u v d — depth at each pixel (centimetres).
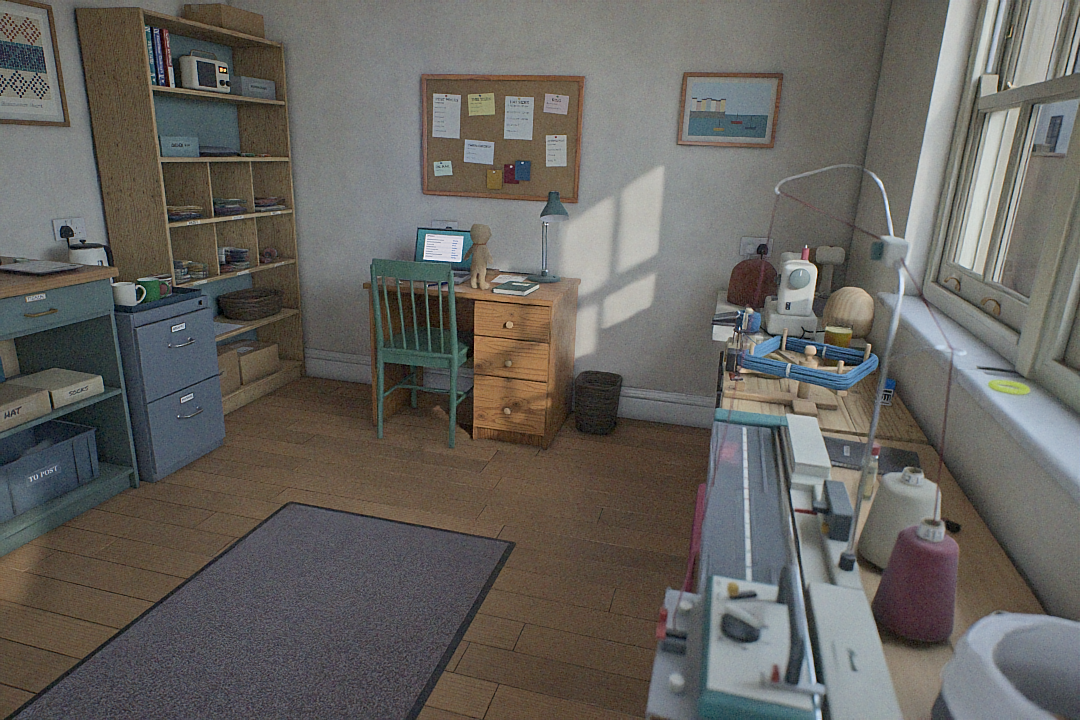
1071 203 133.8
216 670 185.2
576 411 352.4
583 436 348.2
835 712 75.0
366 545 245.4
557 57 334.5
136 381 271.8
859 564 116.8
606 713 176.6
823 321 233.1
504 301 310.3
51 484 249.7
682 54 319.7
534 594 222.8
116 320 265.9
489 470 307.5
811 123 313.6
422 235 356.7
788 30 305.9
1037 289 143.8
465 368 393.4
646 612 216.2
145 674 182.8
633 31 322.5
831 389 174.3
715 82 318.3
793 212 326.0
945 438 166.0
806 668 76.6
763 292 304.1
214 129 367.6
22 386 241.1
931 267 224.1
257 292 404.2
